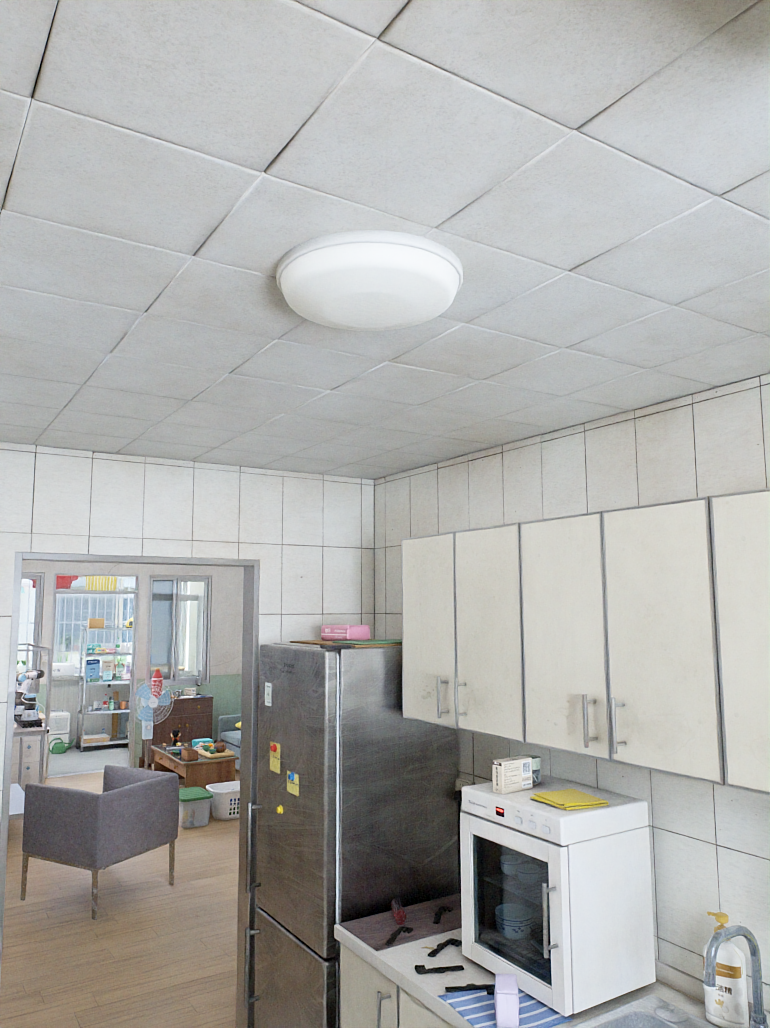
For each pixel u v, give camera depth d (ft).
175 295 4.881
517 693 7.415
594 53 2.759
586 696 6.526
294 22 2.609
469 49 2.737
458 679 8.194
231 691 31.454
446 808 9.517
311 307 4.558
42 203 3.768
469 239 4.168
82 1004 11.753
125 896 16.156
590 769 7.935
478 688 7.908
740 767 5.445
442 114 3.097
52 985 12.349
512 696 7.472
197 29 2.640
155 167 3.464
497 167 3.472
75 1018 11.352
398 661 9.362
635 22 2.613
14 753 25.439
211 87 2.934
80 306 5.057
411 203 3.781
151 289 4.789
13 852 19.094
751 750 5.384
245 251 4.281
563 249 4.269
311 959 8.685
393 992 7.410
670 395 7.226
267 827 9.872
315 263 4.159
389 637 11.278
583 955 6.489
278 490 11.022
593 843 6.683
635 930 6.847
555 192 3.682
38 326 5.412
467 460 9.973
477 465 9.792
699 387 6.966
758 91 2.965
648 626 6.179
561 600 7.000
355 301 4.412
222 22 2.608
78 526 9.511
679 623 5.937
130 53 2.753
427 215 3.897
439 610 8.552
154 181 3.578
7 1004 11.760
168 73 2.857
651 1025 6.446
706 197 3.732
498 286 4.758
